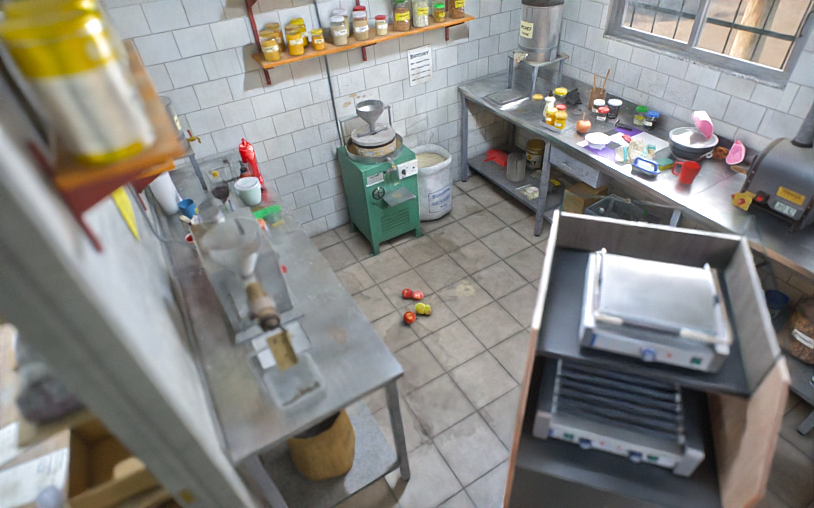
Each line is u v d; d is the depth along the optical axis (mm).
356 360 1773
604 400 1663
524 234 3690
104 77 828
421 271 3428
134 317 1091
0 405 1703
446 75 3640
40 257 754
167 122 1028
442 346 2902
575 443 1691
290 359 1583
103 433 1567
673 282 1575
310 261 2221
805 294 2680
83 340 870
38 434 1094
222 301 1764
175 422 1101
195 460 1208
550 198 3695
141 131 917
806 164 2094
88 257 933
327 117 3312
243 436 1562
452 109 3850
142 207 1962
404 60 3383
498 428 2475
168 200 2522
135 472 1366
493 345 2888
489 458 2356
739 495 1414
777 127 2479
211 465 1252
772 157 2186
